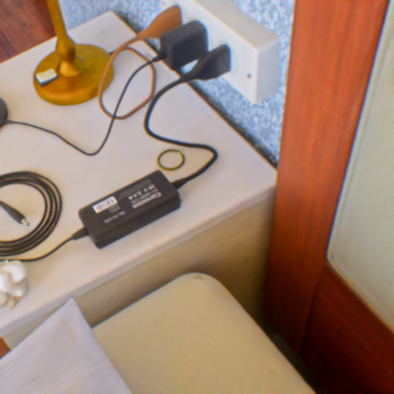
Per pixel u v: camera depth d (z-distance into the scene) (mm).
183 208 613
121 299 655
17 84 820
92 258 603
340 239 511
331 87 414
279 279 679
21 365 451
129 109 729
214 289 574
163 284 671
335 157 451
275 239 635
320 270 576
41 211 661
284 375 506
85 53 788
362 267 493
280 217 596
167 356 538
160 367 534
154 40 809
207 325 547
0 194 694
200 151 656
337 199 483
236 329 539
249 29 535
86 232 604
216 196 612
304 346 713
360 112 404
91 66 767
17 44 1870
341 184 467
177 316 560
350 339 583
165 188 600
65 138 726
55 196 665
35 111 773
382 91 371
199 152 656
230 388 507
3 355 1187
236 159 636
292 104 473
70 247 619
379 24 346
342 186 470
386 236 431
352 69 384
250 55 527
